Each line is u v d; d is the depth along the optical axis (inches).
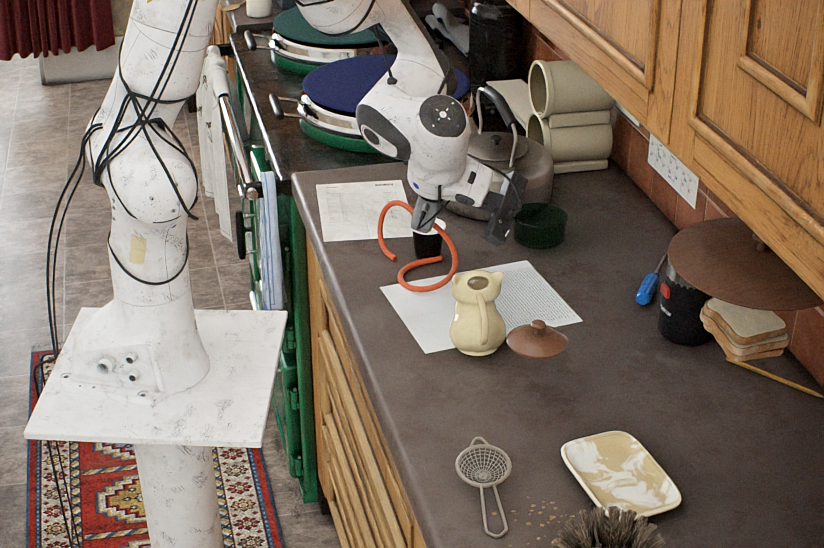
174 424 64.02
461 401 67.44
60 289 149.35
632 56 57.64
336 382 90.15
